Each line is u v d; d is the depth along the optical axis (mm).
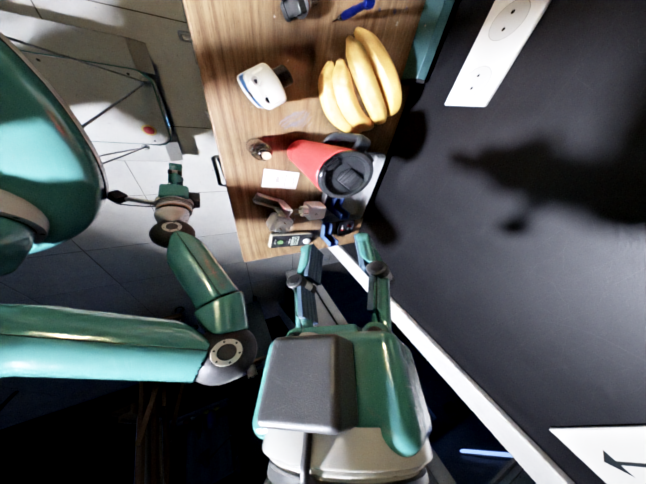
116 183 1080
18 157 277
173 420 1634
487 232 405
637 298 268
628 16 229
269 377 82
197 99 962
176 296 1880
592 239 289
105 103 725
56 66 632
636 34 227
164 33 789
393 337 98
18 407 2198
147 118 794
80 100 699
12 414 2250
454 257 479
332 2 319
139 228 1298
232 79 340
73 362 224
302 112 415
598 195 276
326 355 81
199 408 2368
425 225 529
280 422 70
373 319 124
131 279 1556
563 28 269
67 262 1281
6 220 286
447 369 554
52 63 625
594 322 306
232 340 290
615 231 270
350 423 70
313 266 178
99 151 855
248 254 653
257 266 2010
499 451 2643
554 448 391
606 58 247
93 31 646
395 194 594
